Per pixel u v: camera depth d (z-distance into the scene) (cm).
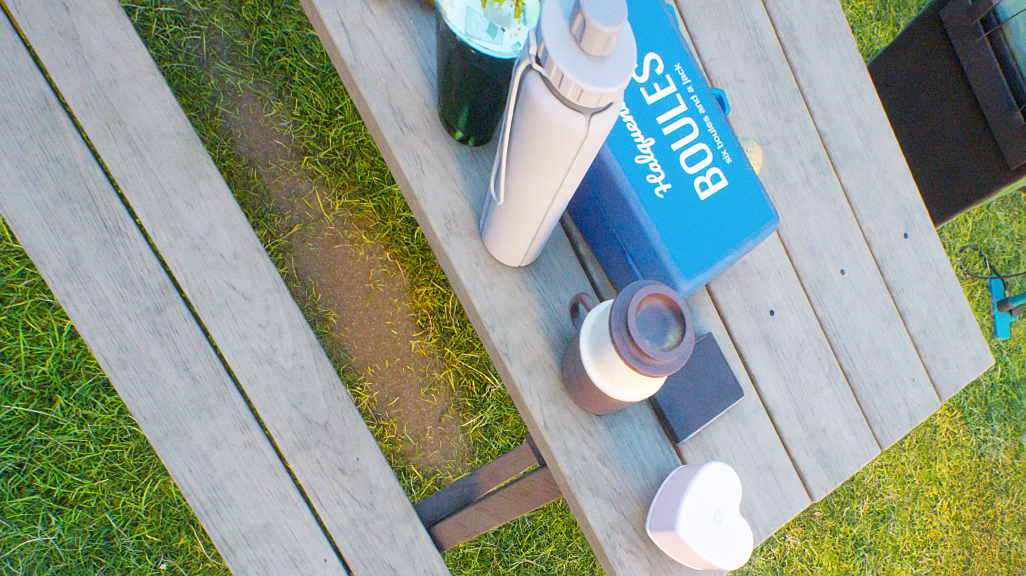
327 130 119.6
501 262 51.8
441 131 51.0
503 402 127.5
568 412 52.7
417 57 50.9
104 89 67.6
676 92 49.9
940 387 72.8
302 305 113.6
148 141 68.6
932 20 79.4
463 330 125.8
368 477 73.3
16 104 64.4
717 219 50.2
